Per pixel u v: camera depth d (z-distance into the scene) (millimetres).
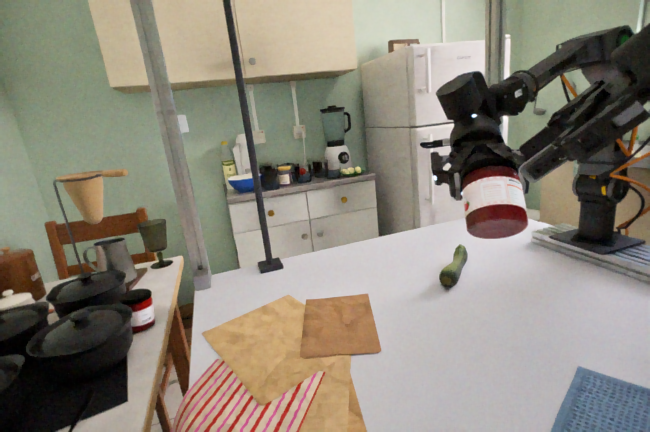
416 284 772
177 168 828
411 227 1915
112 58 1567
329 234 1947
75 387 644
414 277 804
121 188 1969
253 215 1794
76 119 1836
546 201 2027
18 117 1761
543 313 624
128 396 614
